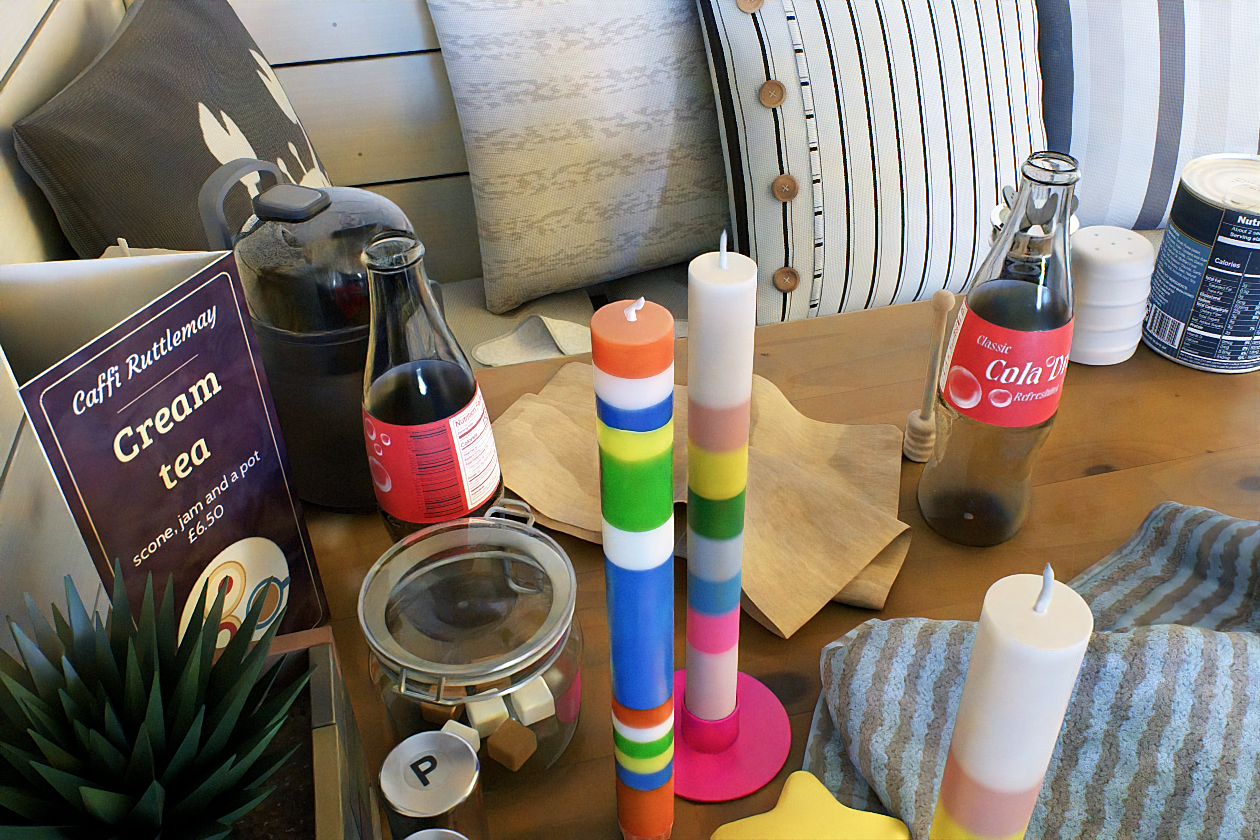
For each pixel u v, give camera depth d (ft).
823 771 1.563
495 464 1.659
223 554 1.567
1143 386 2.322
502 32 3.632
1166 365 2.381
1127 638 1.434
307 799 1.231
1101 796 1.434
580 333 3.947
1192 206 2.233
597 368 1.039
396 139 4.235
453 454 1.564
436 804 1.143
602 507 1.152
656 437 1.073
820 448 2.173
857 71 3.655
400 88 4.126
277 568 1.688
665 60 3.793
